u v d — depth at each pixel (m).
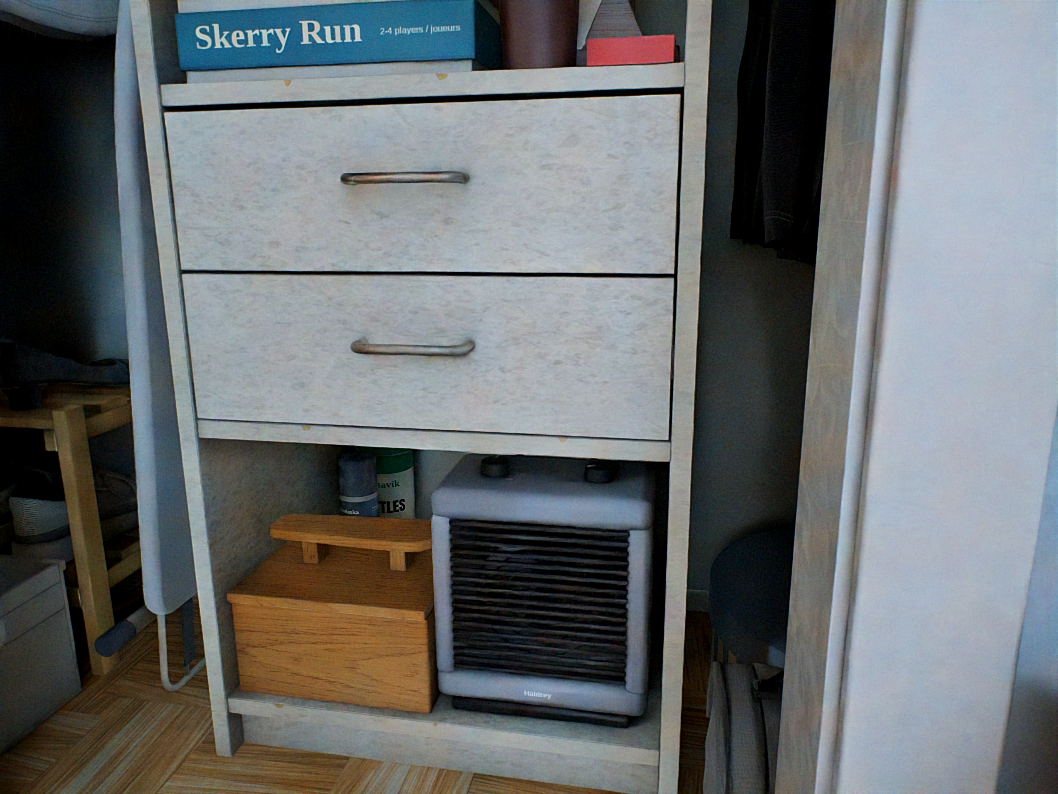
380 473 1.075
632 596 0.714
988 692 0.297
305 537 0.827
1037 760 0.313
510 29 0.618
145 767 0.806
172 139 0.674
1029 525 0.280
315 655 0.787
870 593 0.297
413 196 0.645
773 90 0.486
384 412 0.695
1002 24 0.247
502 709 0.771
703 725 0.863
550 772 0.776
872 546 0.293
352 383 0.695
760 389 1.040
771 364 1.030
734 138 0.975
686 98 0.586
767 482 1.067
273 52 0.656
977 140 0.255
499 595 0.805
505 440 0.681
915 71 0.255
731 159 0.981
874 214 0.278
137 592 1.176
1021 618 0.289
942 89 0.254
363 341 0.674
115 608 1.064
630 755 0.730
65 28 0.821
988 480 0.279
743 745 0.531
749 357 1.033
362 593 0.780
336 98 0.641
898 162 0.264
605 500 0.704
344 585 0.797
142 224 0.740
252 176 0.668
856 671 0.305
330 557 0.861
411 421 0.692
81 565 0.931
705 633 1.049
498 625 0.748
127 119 0.712
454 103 0.622
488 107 0.617
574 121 0.607
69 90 1.132
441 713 0.778
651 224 0.614
